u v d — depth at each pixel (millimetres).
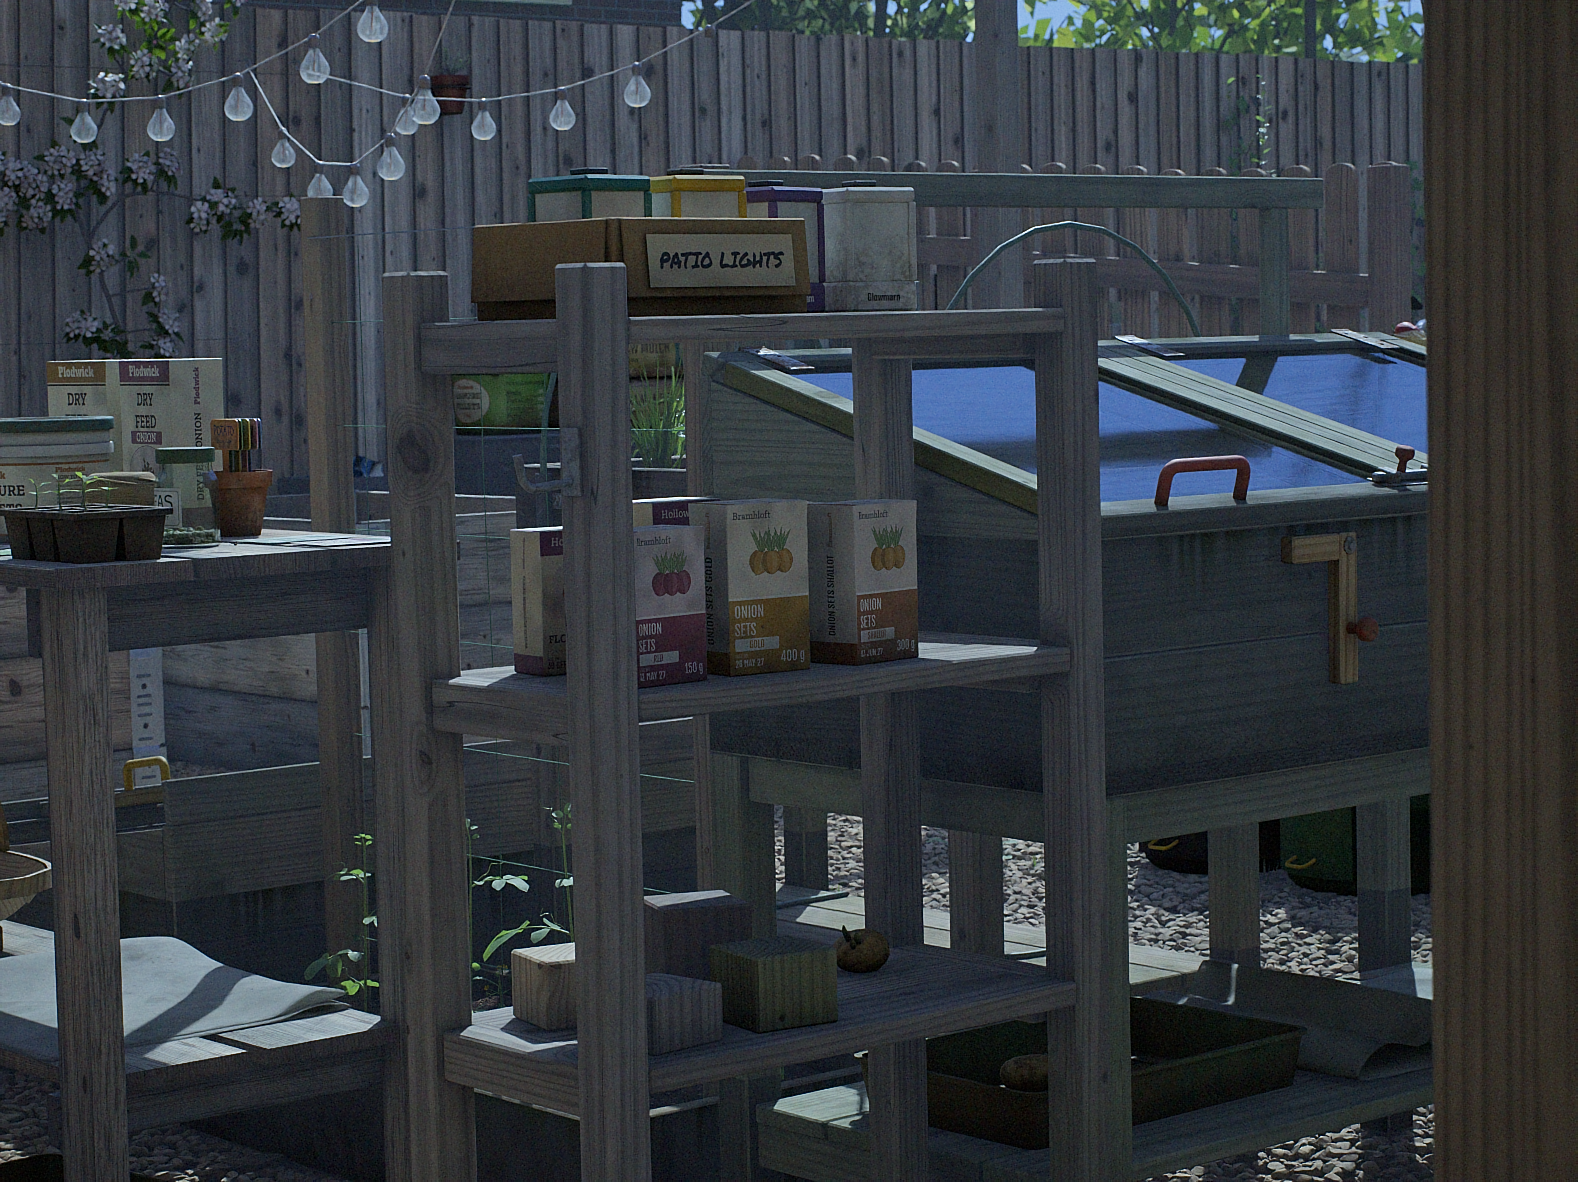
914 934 2989
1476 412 1266
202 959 3766
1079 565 2778
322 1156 3819
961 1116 3105
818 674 2609
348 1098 3768
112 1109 3222
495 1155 3552
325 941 4243
